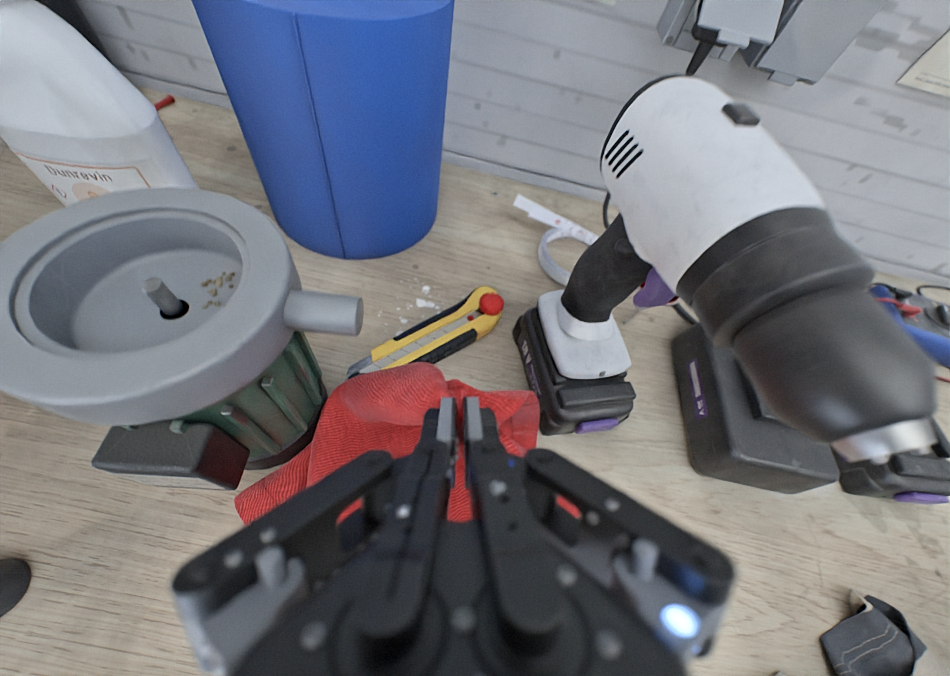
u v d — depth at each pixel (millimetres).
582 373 274
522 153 472
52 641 201
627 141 185
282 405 200
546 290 398
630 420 329
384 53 236
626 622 68
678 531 87
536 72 395
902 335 114
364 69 238
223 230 166
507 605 62
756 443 281
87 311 158
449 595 73
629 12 343
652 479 303
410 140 297
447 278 385
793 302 128
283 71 233
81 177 242
